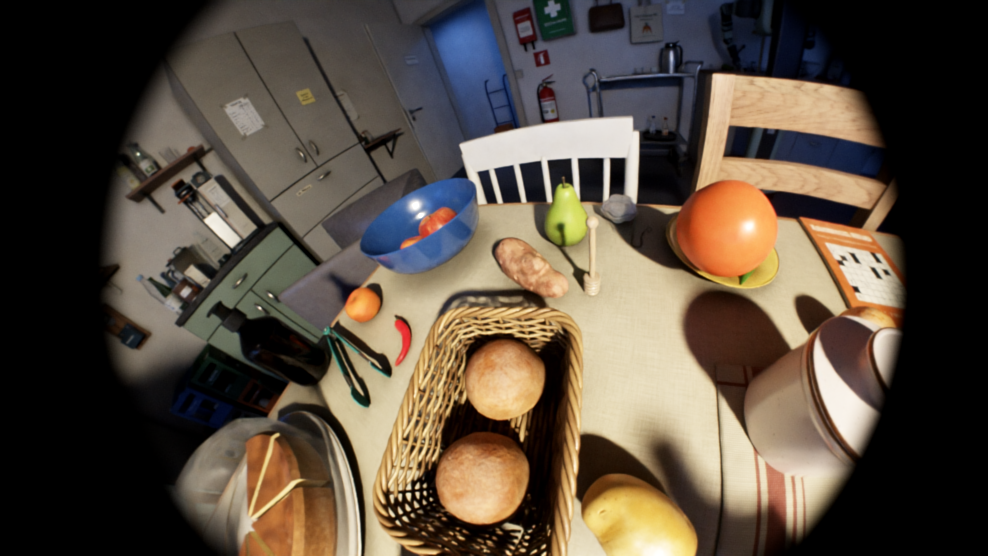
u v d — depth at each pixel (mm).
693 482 106
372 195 1094
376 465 180
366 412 229
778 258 179
